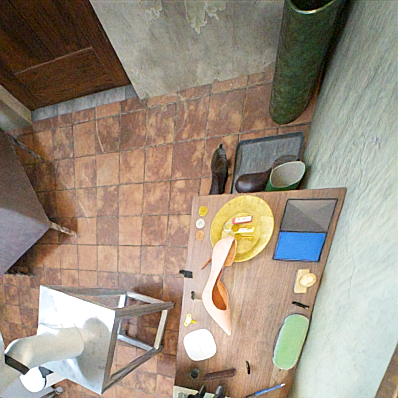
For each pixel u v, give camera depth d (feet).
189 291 2.084
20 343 2.127
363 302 1.073
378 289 0.975
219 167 3.806
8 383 1.988
